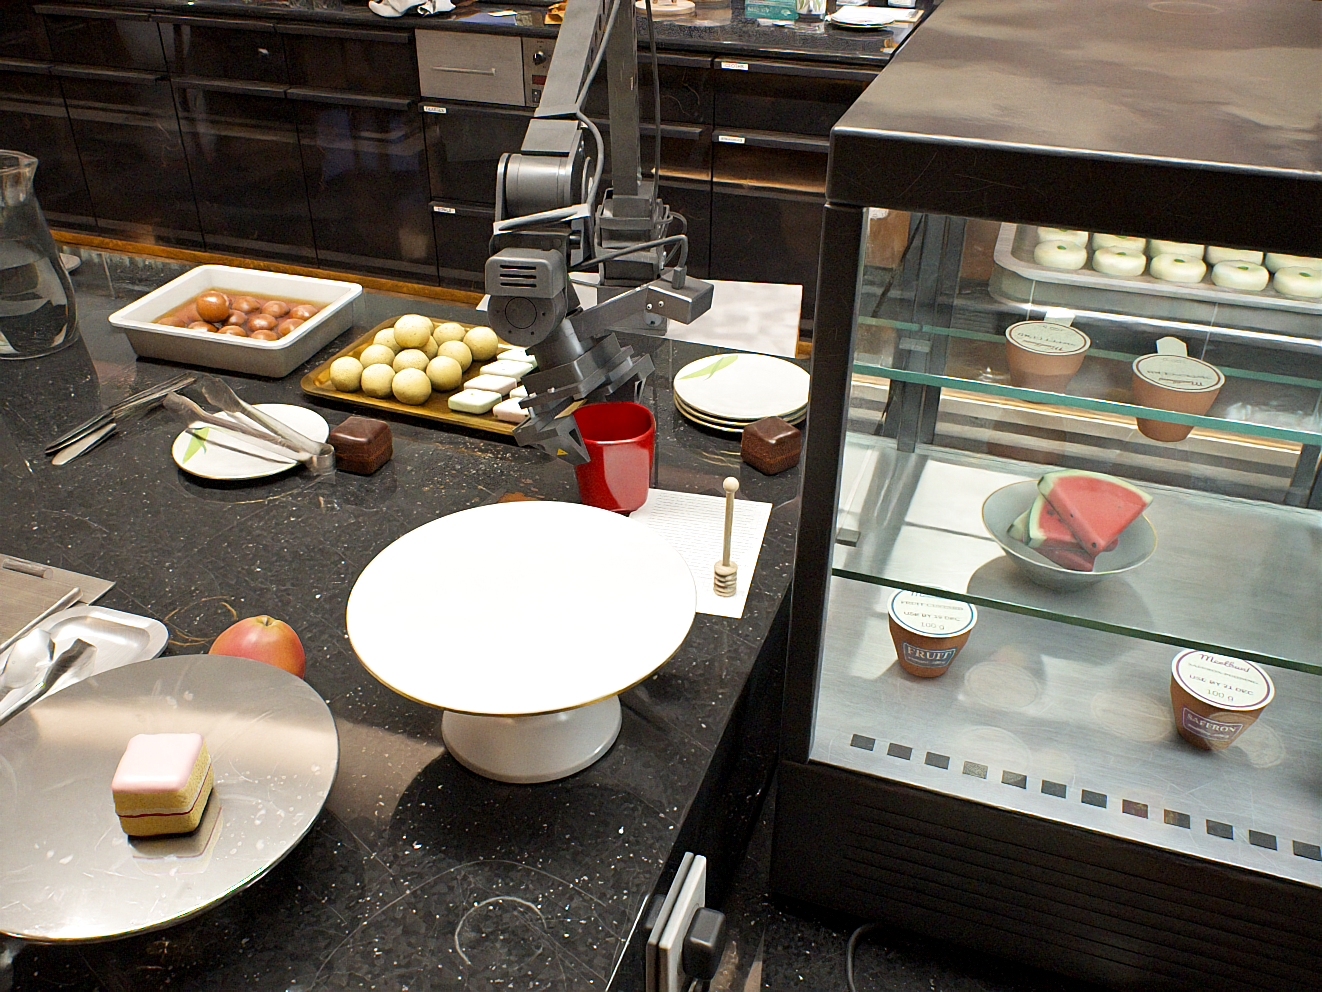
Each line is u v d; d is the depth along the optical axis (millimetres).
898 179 655
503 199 980
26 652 871
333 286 1424
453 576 806
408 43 3346
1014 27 899
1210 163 599
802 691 870
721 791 905
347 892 721
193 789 669
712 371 1286
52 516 1077
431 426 1226
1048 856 869
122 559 1020
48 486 1121
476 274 3664
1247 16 944
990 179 638
